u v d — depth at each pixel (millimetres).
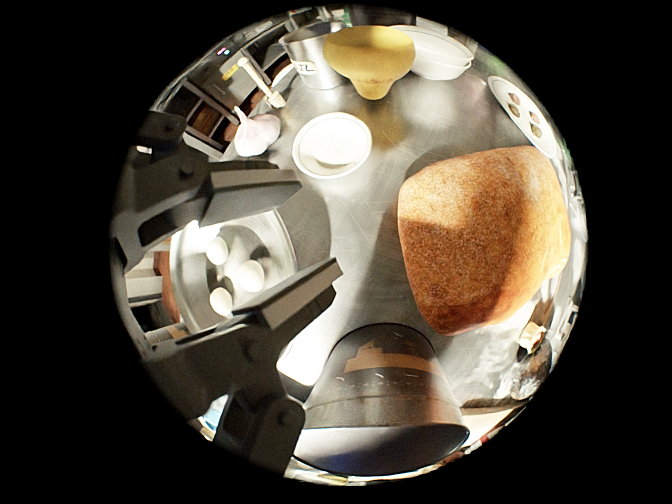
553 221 89
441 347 162
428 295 135
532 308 140
